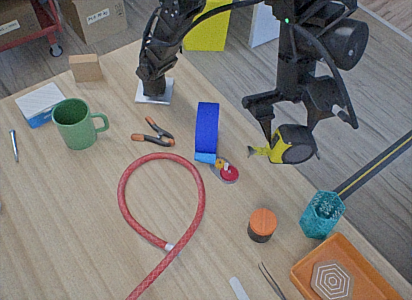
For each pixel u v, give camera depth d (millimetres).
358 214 1820
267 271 743
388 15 2715
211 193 842
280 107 2181
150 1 2688
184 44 2392
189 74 1046
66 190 832
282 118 2136
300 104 2201
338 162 1985
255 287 732
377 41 2548
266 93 574
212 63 2361
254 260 762
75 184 841
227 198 837
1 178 841
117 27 2454
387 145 2060
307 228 776
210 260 758
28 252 752
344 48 457
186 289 725
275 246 780
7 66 2273
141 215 806
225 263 756
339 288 730
